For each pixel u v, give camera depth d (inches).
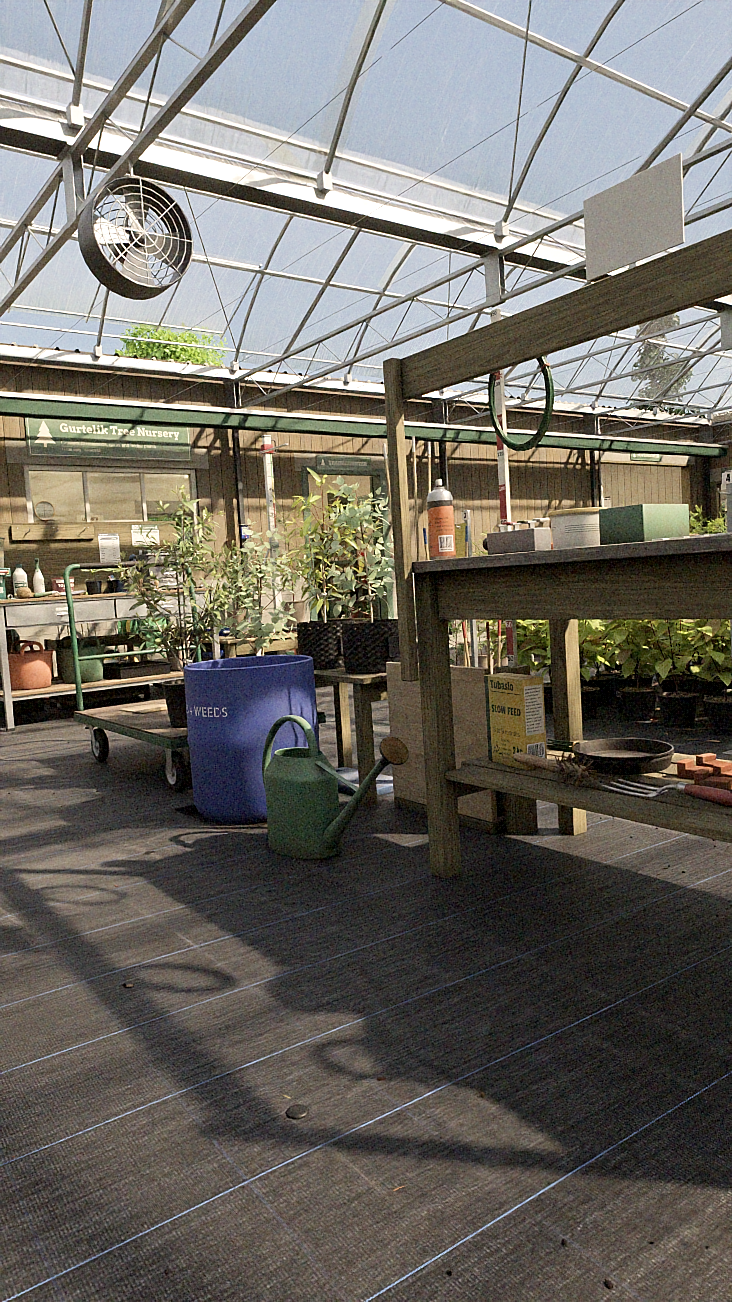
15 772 156.27
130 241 150.47
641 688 173.64
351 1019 60.56
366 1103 50.72
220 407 371.31
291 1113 49.86
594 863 89.28
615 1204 41.43
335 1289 37.50
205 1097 52.30
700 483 580.98
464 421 454.35
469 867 90.47
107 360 334.80
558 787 77.83
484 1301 36.38
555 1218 40.81
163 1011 63.47
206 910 82.96
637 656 166.13
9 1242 41.47
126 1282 38.60
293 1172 45.14
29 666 216.24
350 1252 39.52
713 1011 58.62
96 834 112.06
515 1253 38.85
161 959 72.49
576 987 63.15
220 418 347.78
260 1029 59.96
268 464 273.99
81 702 163.46
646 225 60.52
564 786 78.05
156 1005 64.47
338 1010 61.96
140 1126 49.86
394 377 83.10
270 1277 38.37
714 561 61.31
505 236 238.57
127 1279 38.77
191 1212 42.69
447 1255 39.01
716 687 167.50
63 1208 43.55
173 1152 47.36
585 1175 43.62
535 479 487.00
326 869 92.73
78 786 141.27
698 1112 48.02
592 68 213.42
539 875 86.79
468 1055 55.11
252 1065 55.49
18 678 216.42
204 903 84.88
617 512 67.69
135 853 102.35
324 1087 52.59
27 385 324.36
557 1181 43.31
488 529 466.42
